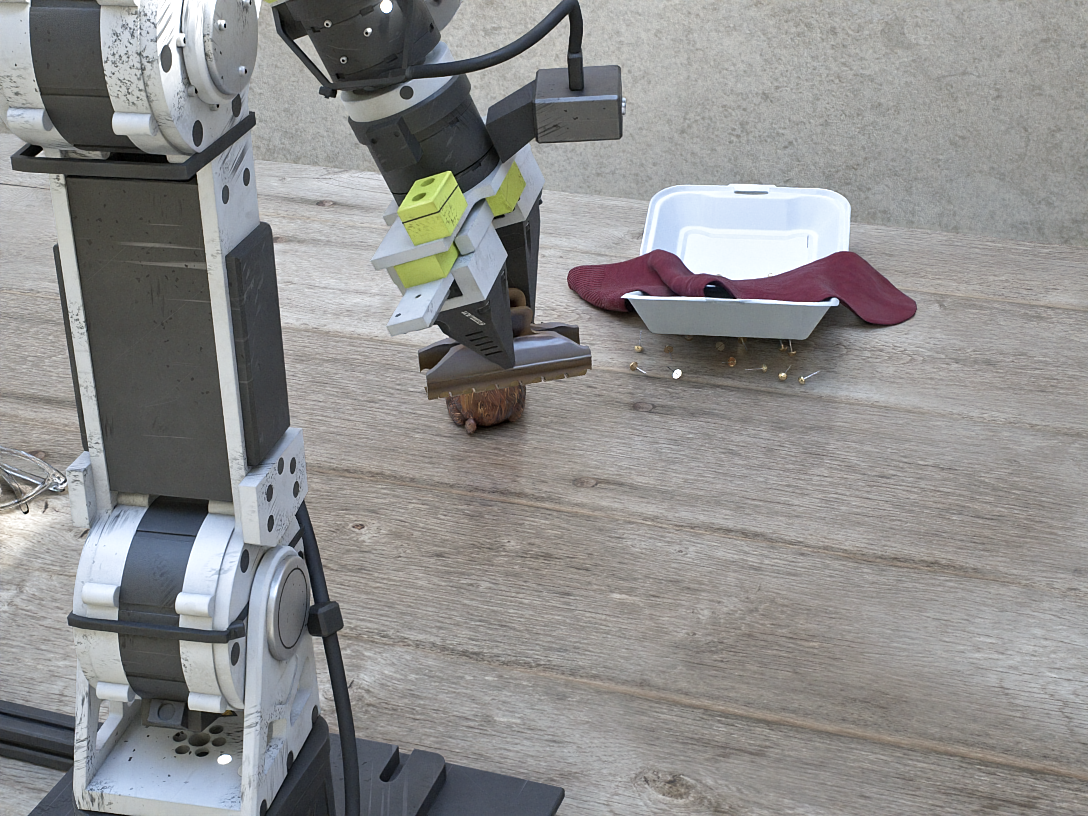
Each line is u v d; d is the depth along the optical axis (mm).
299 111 1750
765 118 1583
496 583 1036
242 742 740
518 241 949
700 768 888
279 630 704
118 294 664
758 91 1574
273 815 716
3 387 1275
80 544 1089
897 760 887
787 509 1095
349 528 1094
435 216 848
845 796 866
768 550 1056
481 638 990
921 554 1046
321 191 1582
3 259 1475
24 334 1349
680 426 1190
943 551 1048
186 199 641
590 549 1064
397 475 1147
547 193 1559
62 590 1046
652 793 873
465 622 1003
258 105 1763
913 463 1137
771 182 1609
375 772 838
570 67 869
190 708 697
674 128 1618
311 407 1232
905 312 1322
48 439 1206
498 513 1103
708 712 926
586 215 1512
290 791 729
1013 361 1253
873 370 1249
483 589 1031
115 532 698
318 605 739
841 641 975
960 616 991
